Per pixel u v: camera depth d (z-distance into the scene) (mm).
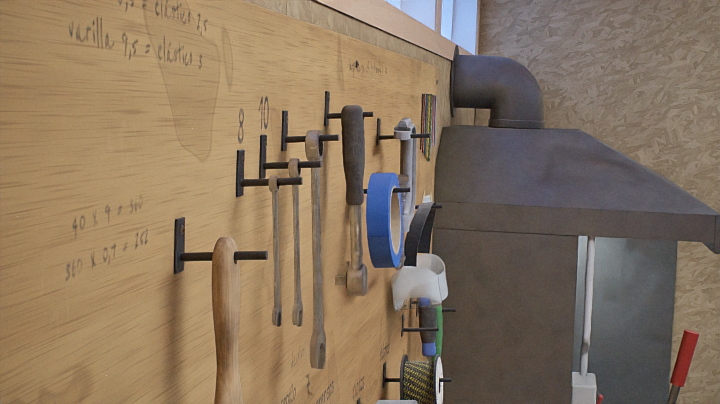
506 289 2228
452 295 2248
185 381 759
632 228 2176
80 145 576
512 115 2562
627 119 3230
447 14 3217
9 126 501
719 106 3183
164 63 690
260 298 940
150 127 672
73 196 571
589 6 3224
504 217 2217
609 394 3294
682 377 2001
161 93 687
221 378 721
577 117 3254
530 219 2209
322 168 1157
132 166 647
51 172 545
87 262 592
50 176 544
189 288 758
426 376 1605
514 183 2270
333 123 1201
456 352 2255
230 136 834
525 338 2229
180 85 720
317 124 1124
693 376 3253
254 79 890
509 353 2237
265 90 924
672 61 3195
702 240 2154
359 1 1400
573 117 3256
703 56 3180
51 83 540
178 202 728
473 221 2229
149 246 680
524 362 2233
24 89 514
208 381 810
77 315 582
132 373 663
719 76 3176
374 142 1466
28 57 516
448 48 2458
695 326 3241
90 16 580
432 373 1605
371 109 1431
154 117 678
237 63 842
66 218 564
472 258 2235
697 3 3171
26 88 516
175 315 732
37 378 541
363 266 1161
